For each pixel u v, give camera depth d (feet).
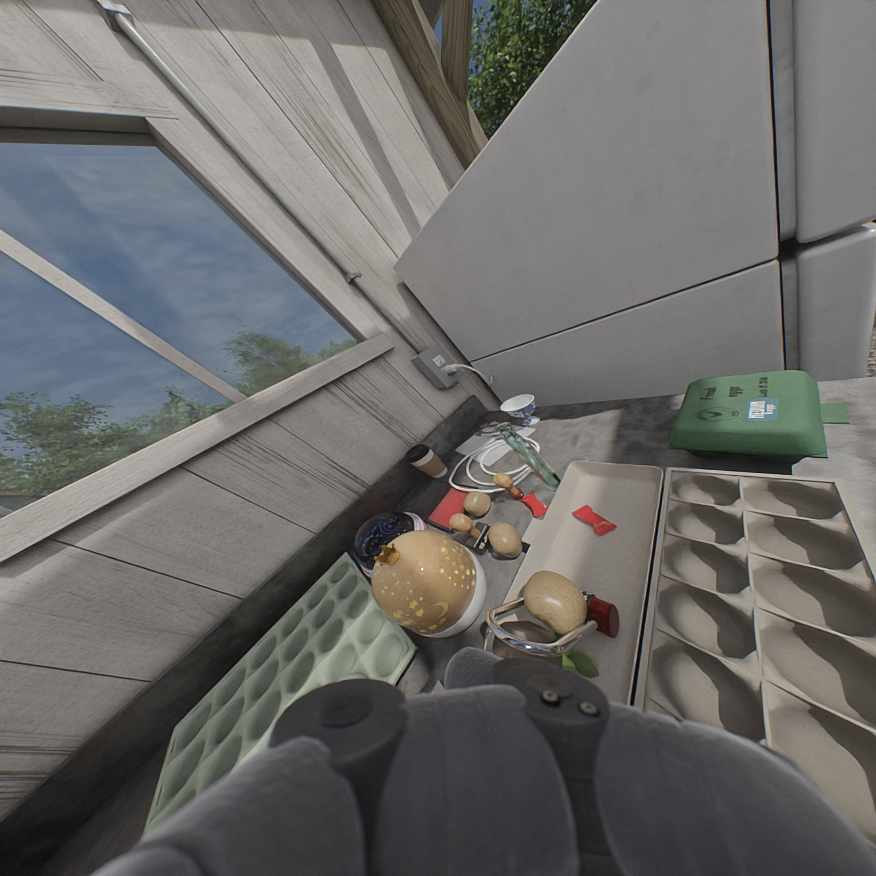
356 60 1.932
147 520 1.127
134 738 1.028
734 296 1.078
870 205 0.765
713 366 1.335
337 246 1.739
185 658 1.130
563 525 1.011
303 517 1.497
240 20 1.479
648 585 0.726
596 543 0.892
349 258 1.790
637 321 1.348
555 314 1.549
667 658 0.571
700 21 0.680
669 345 1.362
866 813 0.369
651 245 1.083
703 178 0.879
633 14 0.718
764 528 0.677
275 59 1.580
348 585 1.297
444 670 0.795
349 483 1.674
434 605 0.732
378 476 1.801
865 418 0.817
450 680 0.271
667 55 0.740
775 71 0.698
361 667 0.856
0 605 0.901
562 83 0.870
